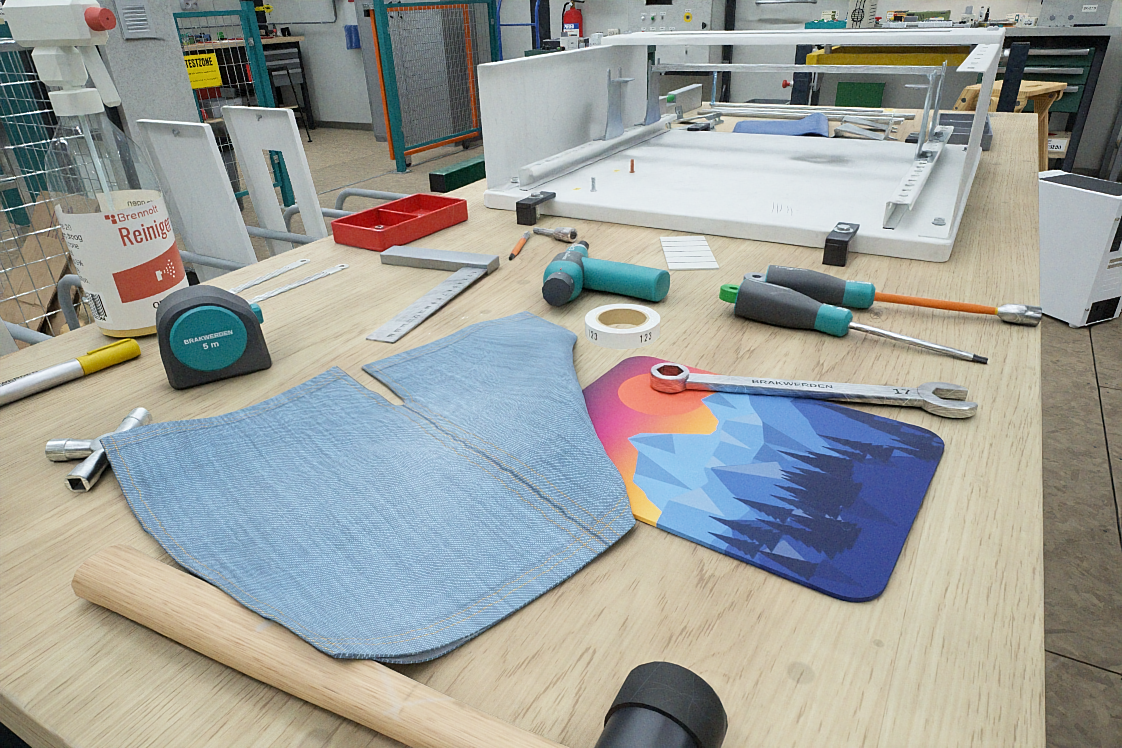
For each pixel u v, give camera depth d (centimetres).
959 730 27.3
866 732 27.4
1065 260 254.6
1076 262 251.2
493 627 32.6
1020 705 28.2
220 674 30.8
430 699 26.5
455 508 39.9
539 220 91.4
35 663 31.7
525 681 30.0
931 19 277.4
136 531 39.5
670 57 495.9
